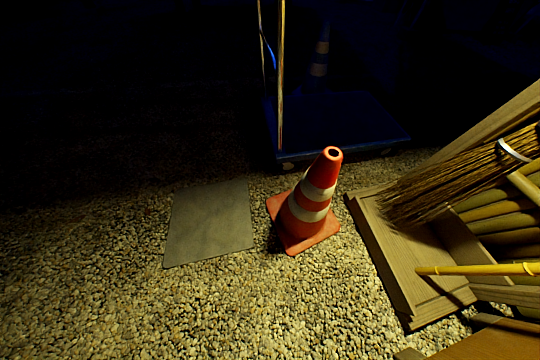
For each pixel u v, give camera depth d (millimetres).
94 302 479
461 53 2133
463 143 492
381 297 540
